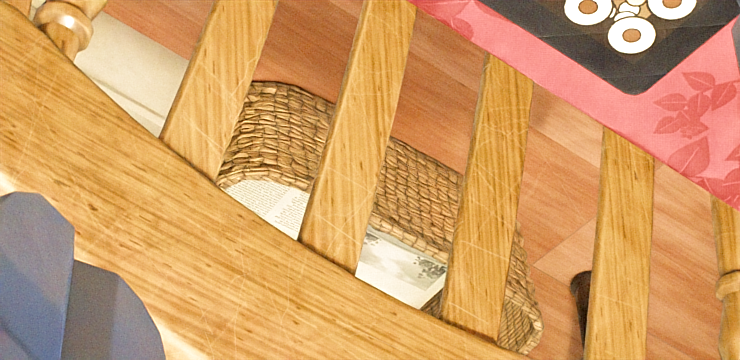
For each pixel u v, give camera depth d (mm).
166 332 747
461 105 1819
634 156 952
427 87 1803
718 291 958
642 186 946
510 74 931
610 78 769
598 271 917
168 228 766
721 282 956
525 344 1852
